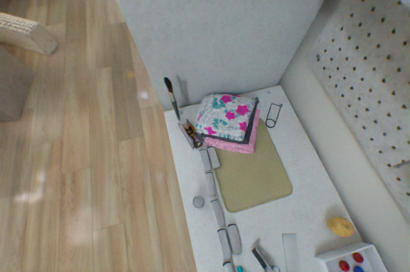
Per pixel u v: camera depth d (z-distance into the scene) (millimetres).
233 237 405
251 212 437
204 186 459
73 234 1065
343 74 357
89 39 1681
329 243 416
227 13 331
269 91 576
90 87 1473
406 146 283
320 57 401
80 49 1630
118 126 1343
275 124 525
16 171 1198
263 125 528
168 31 331
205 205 441
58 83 1480
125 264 1014
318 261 387
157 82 441
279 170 478
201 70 446
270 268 375
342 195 473
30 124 1333
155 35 331
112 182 1186
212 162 470
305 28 417
